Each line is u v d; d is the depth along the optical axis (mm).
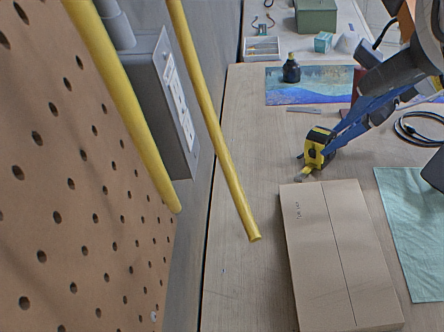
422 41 280
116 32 231
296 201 566
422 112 754
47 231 145
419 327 482
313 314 465
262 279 512
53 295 147
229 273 516
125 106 95
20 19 141
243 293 500
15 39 137
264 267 523
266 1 1367
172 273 388
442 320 489
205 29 618
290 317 484
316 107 750
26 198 133
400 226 569
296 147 671
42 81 148
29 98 139
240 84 802
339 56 1108
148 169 119
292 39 1173
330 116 732
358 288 487
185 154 308
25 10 145
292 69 771
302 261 506
